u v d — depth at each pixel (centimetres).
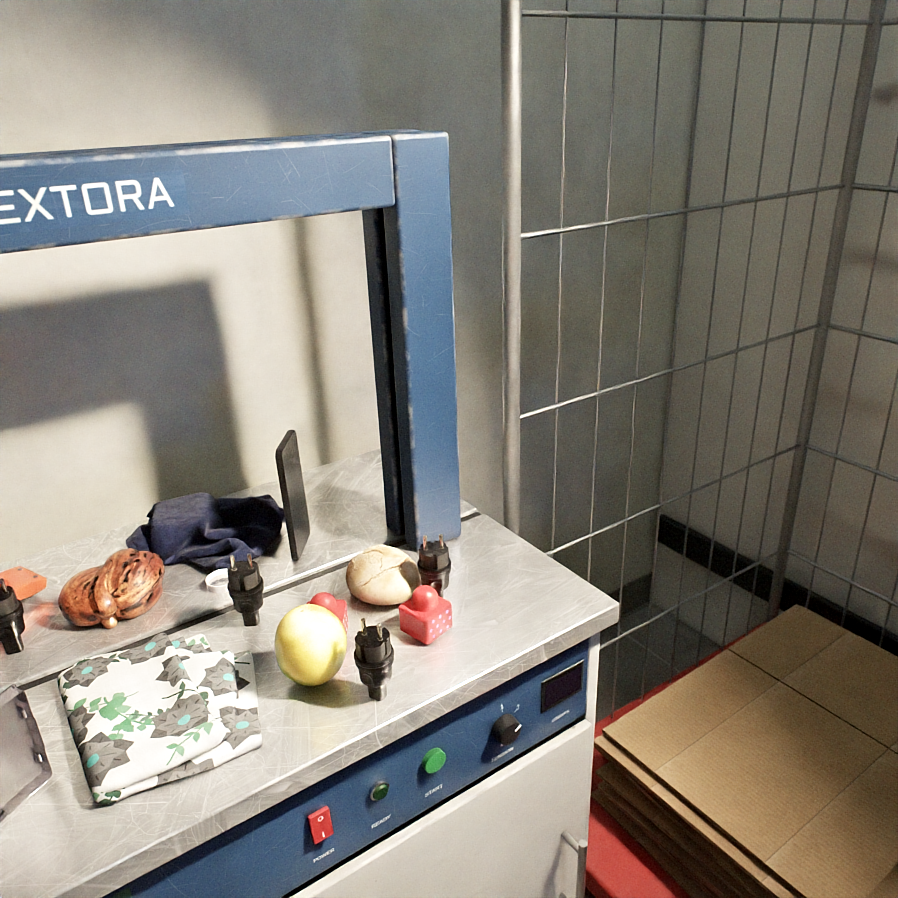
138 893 70.9
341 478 128.8
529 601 97.5
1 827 69.4
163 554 104.7
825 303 151.5
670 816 123.1
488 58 137.2
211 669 85.6
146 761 72.4
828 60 144.3
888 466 155.8
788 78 151.3
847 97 143.3
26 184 66.7
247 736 76.6
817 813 117.9
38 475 116.7
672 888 124.9
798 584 180.5
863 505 162.5
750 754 128.0
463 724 90.0
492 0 133.9
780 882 109.2
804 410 161.3
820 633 155.0
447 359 99.3
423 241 91.5
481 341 157.5
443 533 109.1
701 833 116.9
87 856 66.6
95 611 92.7
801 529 176.5
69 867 65.7
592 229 164.9
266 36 114.7
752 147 161.3
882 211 143.6
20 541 118.3
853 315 153.3
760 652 150.3
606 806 138.4
